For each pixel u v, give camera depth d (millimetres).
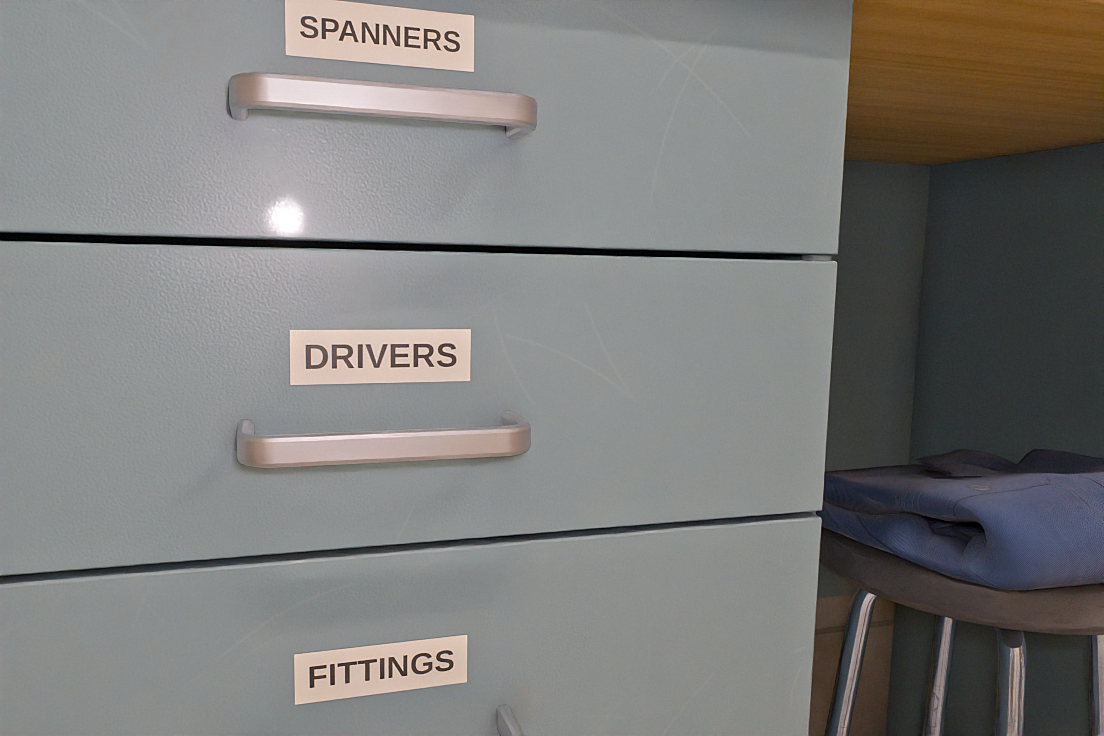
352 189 353
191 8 327
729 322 414
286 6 337
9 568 331
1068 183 932
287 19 337
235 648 361
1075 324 927
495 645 397
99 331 331
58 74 316
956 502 608
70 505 335
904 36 506
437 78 358
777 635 445
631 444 406
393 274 362
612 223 390
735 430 422
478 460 384
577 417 396
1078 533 586
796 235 419
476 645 394
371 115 319
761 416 426
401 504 375
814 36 409
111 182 326
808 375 431
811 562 446
